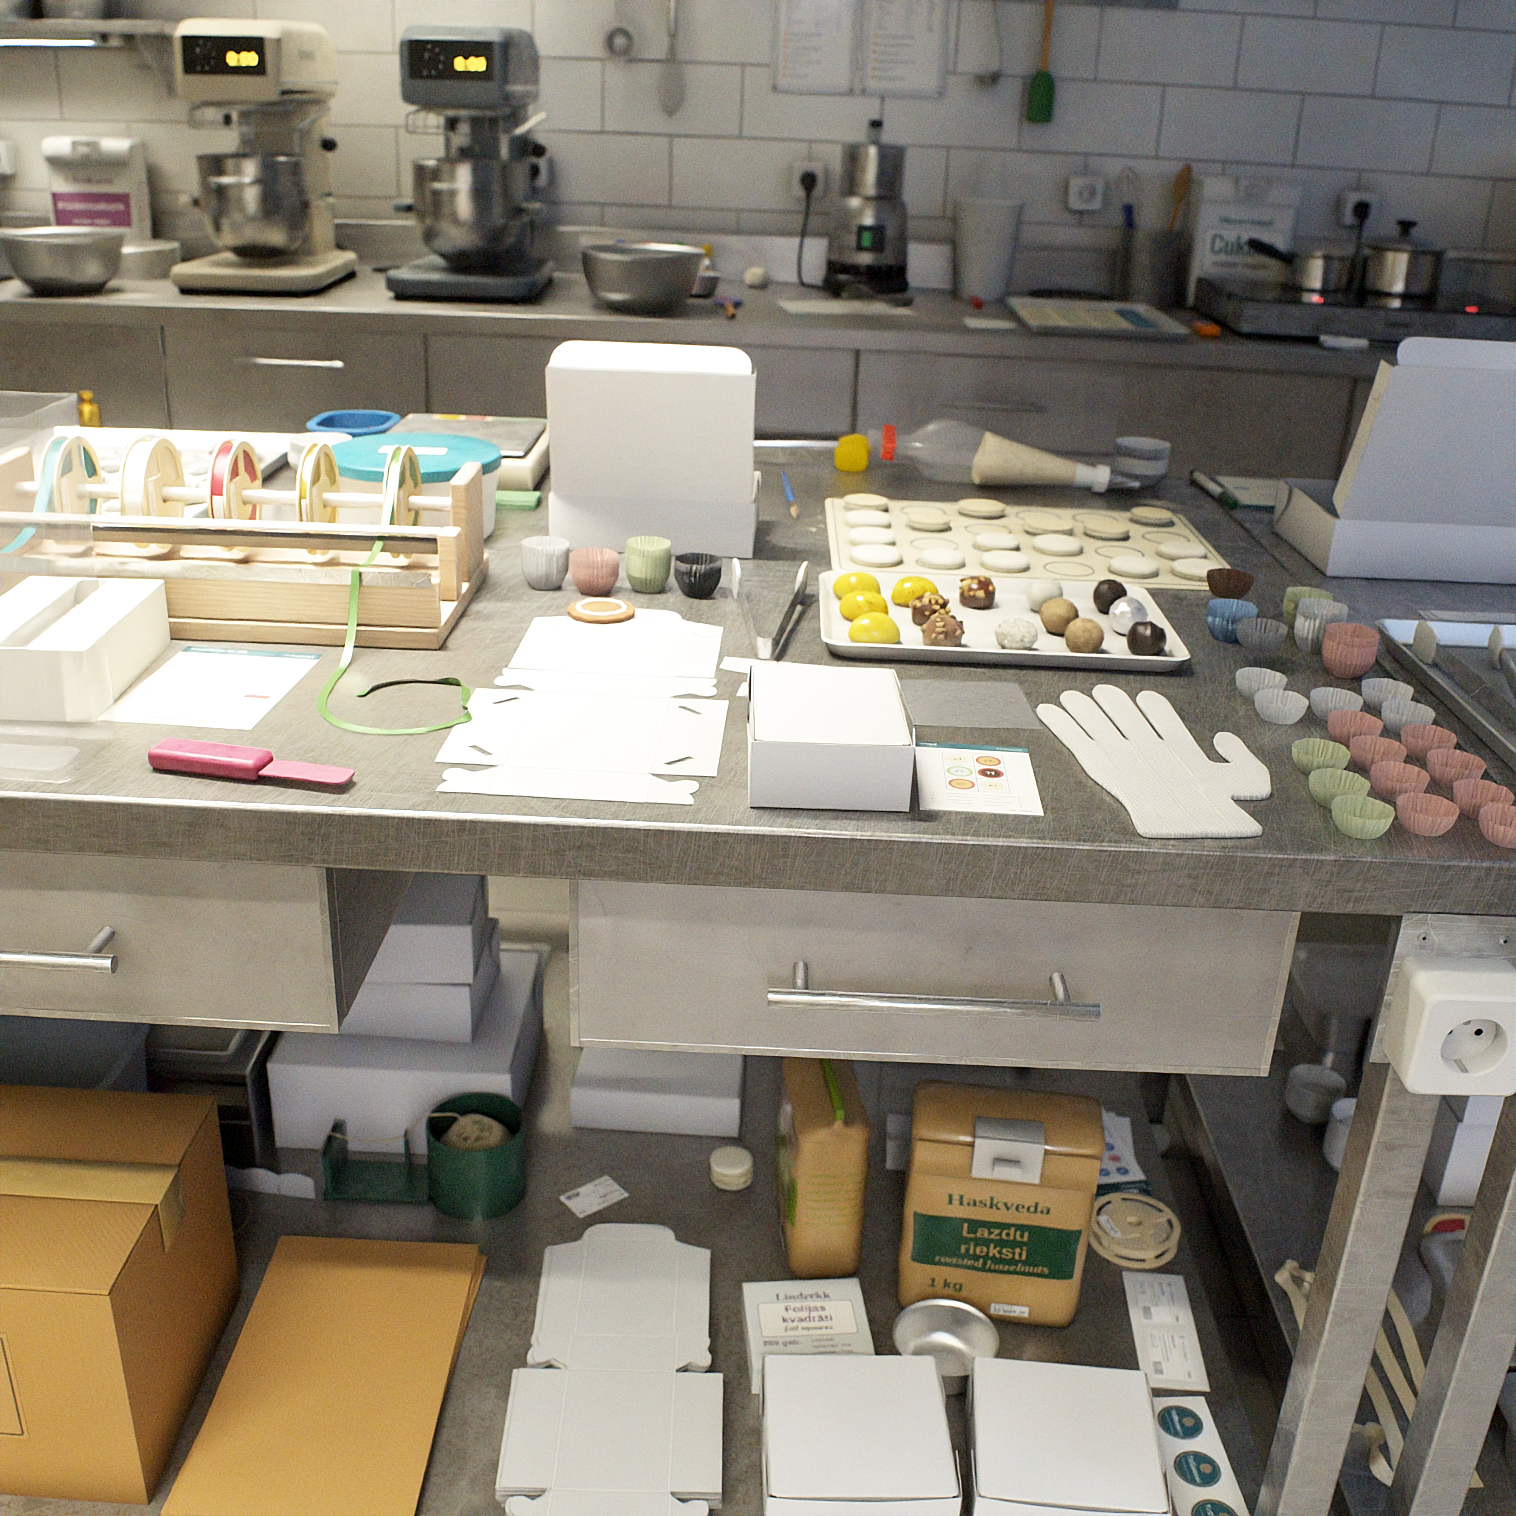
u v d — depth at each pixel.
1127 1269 1.542
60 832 0.928
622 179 3.412
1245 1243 1.597
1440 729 1.065
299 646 1.172
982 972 0.982
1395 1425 1.359
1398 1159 1.030
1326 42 3.260
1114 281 3.450
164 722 1.027
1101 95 3.317
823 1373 1.307
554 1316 1.425
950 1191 1.407
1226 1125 1.767
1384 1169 1.034
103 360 2.930
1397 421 1.356
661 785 0.963
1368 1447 1.337
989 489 1.720
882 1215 1.606
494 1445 1.311
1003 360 2.888
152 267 3.166
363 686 1.101
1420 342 1.327
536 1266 1.516
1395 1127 1.020
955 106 3.335
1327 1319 1.087
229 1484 1.245
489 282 2.946
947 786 0.977
